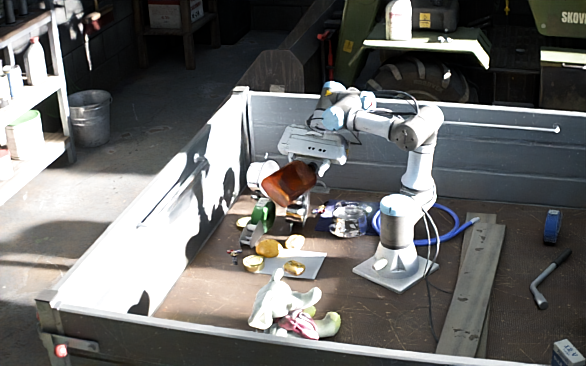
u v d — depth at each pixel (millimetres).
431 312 2156
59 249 3649
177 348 1636
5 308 3238
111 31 5460
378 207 2680
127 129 4872
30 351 2977
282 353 1564
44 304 1691
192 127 4840
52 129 4866
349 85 4518
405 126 2142
